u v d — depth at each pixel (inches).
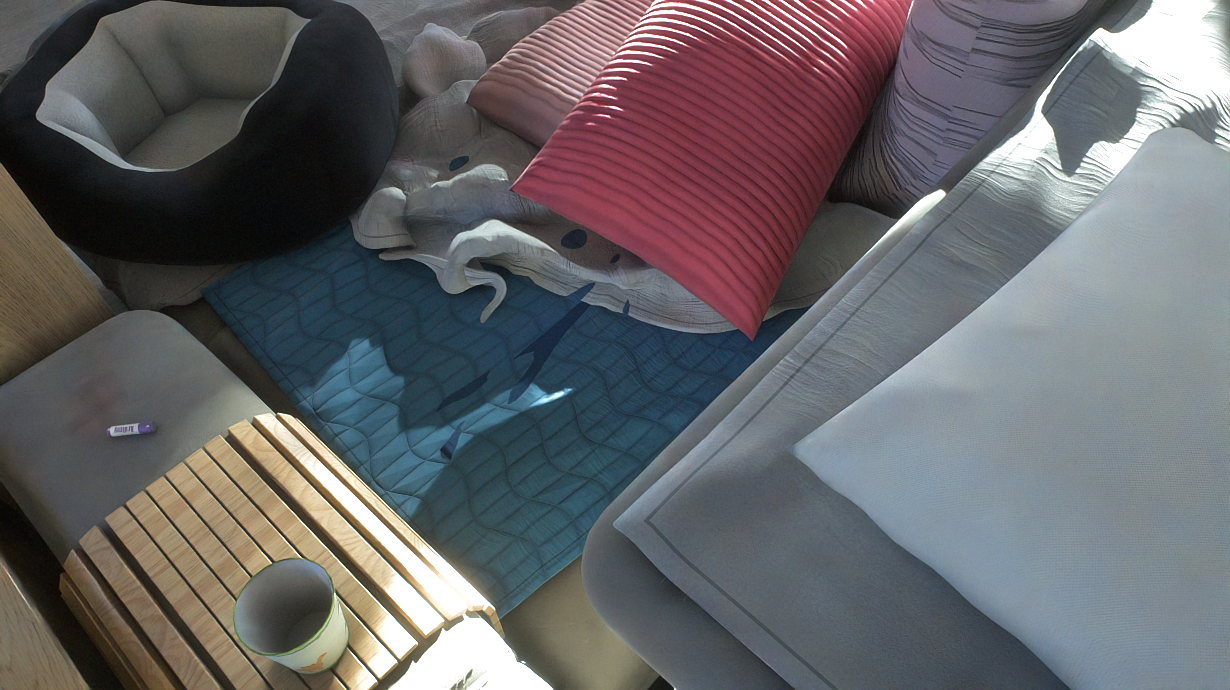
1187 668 13.73
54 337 37.04
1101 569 14.46
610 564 19.32
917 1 34.65
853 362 21.29
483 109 48.82
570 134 37.27
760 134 36.94
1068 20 30.67
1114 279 17.20
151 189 41.73
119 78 46.92
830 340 21.98
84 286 36.85
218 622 27.85
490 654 27.49
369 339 40.88
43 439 32.92
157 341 35.89
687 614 18.38
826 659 16.96
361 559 28.78
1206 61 27.84
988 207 24.72
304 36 43.92
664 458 21.05
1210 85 26.40
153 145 49.03
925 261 23.53
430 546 31.59
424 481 36.00
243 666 26.67
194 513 30.17
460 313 41.41
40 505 31.67
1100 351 16.05
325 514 29.97
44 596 33.43
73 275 36.24
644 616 18.87
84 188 41.74
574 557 33.58
